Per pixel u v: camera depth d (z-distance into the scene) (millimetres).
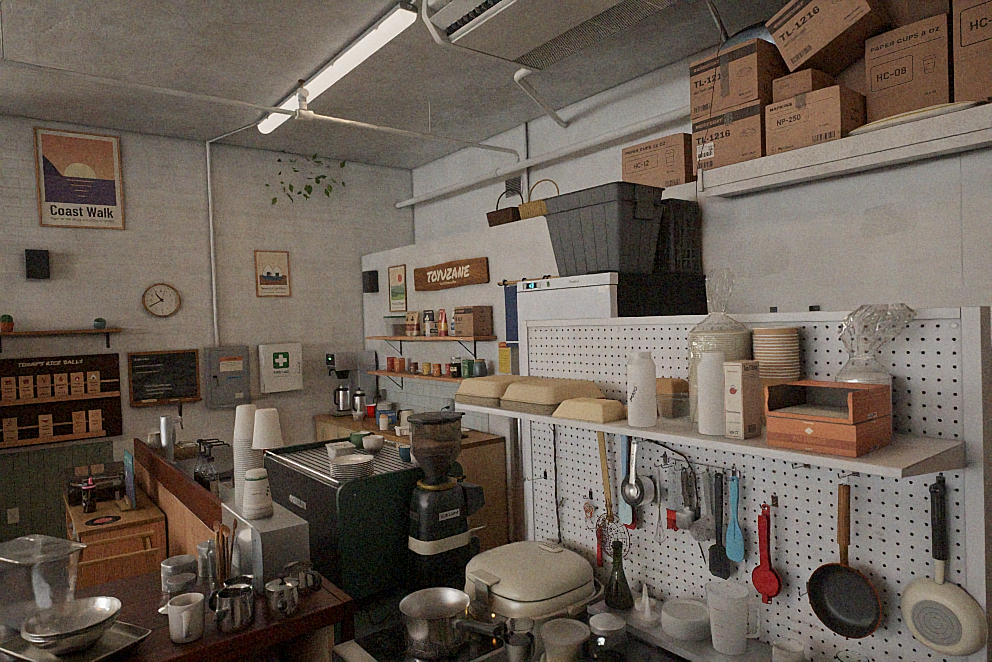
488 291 5065
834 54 2965
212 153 5900
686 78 4324
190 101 4821
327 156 6526
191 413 5778
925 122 2484
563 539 2025
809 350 1383
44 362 5097
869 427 1090
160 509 3847
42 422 5062
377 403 6644
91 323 5307
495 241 4968
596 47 4104
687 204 3407
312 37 3822
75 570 2988
